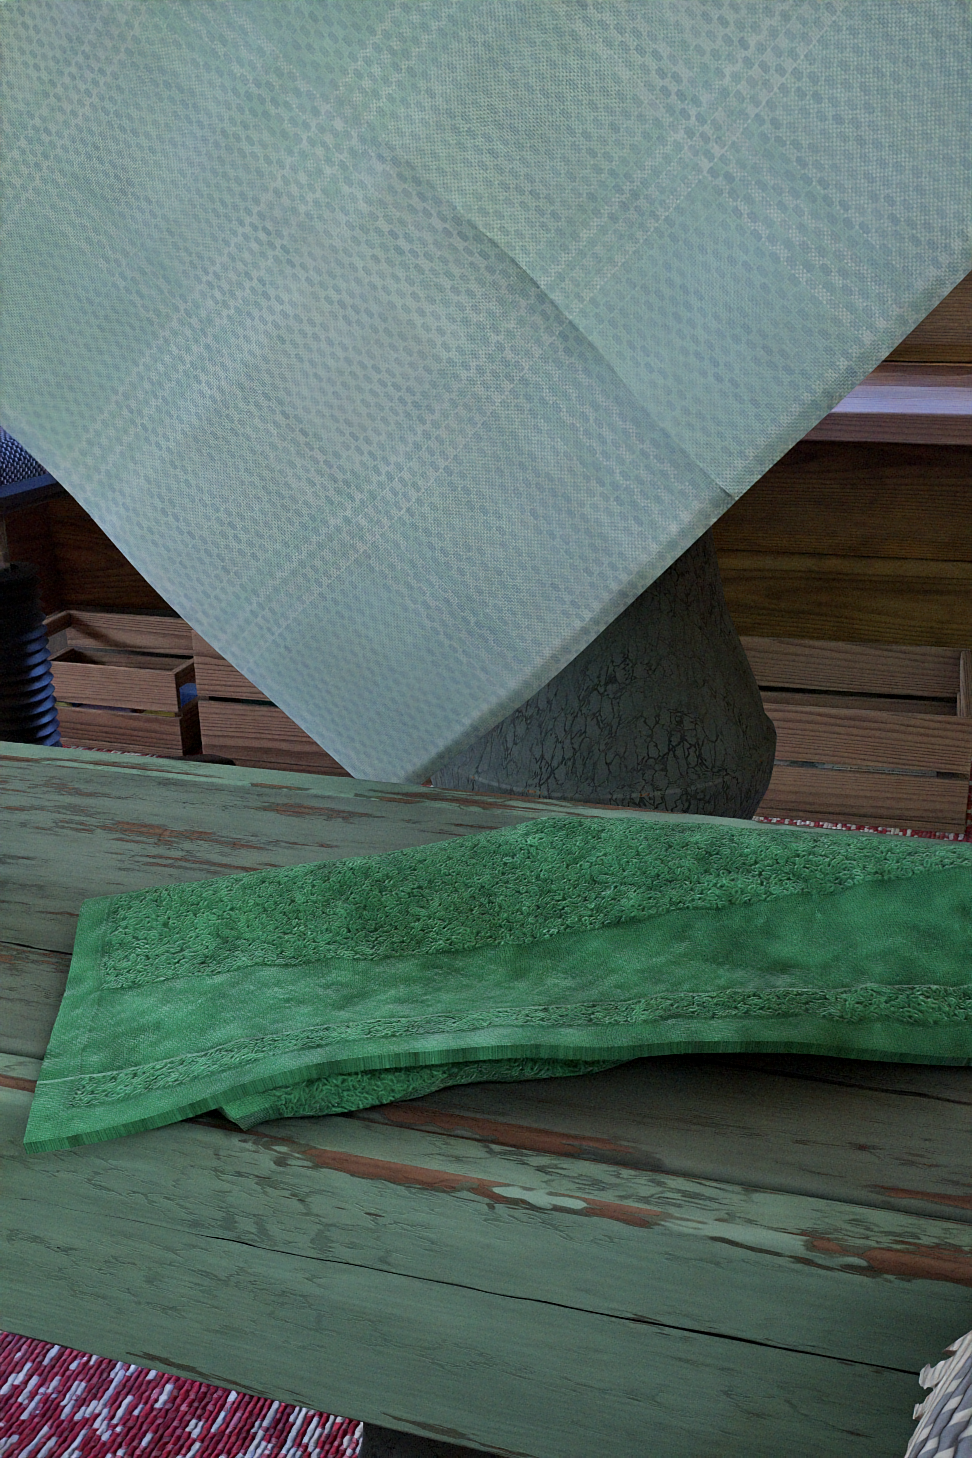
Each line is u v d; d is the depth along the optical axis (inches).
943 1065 16.96
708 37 19.14
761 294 19.92
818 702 74.57
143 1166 16.66
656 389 20.93
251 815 24.12
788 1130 15.91
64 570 87.03
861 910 18.31
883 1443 14.77
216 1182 16.39
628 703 35.32
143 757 26.75
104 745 76.92
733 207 19.74
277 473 23.39
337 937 19.05
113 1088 16.66
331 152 21.20
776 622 75.88
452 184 20.79
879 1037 16.59
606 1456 15.97
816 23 18.58
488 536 22.57
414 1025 16.82
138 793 25.09
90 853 22.91
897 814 65.20
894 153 18.73
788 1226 14.52
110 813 24.33
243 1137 16.15
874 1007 16.97
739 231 19.80
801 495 73.36
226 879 20.12
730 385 20.50
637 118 19.82
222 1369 17.39
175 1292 17.19
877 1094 16.47
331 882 19.90
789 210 19.44
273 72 21.14
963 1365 12.55
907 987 17.23
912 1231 14.39
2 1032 18.14
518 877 19.81
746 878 18.94
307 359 22.49
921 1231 14.38
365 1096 16.30
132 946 19.20
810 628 75.48
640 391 21.02
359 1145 15.94
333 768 72.68
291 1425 35.00
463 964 18.46
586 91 19.90
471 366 21.66
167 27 21.53
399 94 20.59
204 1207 16.58
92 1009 18.17
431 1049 16.15
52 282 23.87
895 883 18.50
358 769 25.60
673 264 20.31
